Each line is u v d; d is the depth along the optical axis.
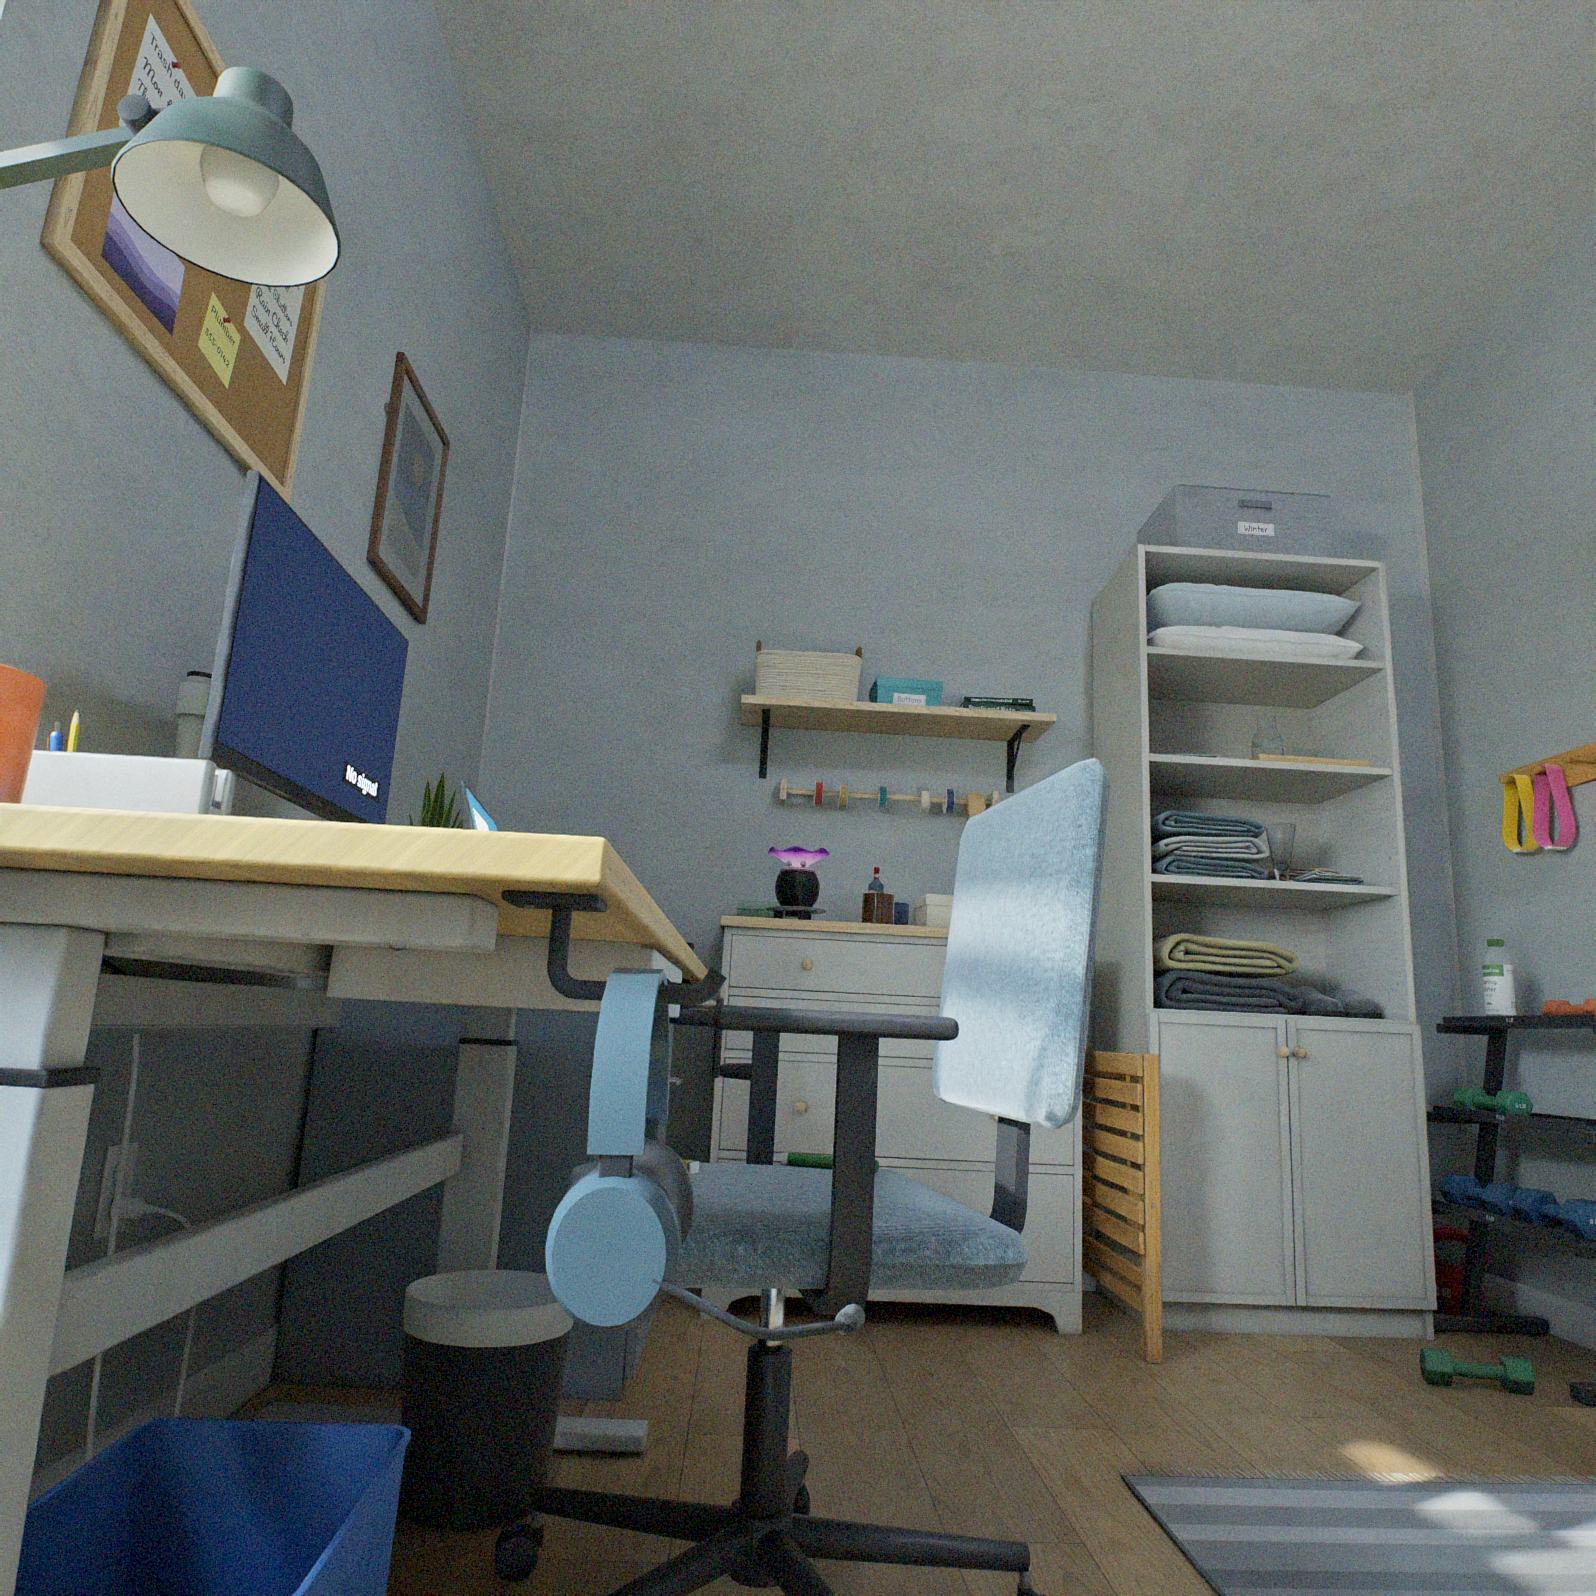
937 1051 1.477
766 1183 1.192
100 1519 0.796
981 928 1.370
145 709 1.402
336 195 1.886
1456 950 3.106
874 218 2.873
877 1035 0.991
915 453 3.398
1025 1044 1.178
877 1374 2.100
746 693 3.214
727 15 2.303
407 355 2.298
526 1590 1.237
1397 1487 1.634
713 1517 1.178
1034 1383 2.089
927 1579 1.311
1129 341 3.325
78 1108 0.616
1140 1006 2.694
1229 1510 1.531
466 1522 1.371
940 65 2.399
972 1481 1.611
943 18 2.284
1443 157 2.563
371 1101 1.964
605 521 3.308
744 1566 1.132
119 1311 0.773
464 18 2.337
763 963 2.595
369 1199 1.295
